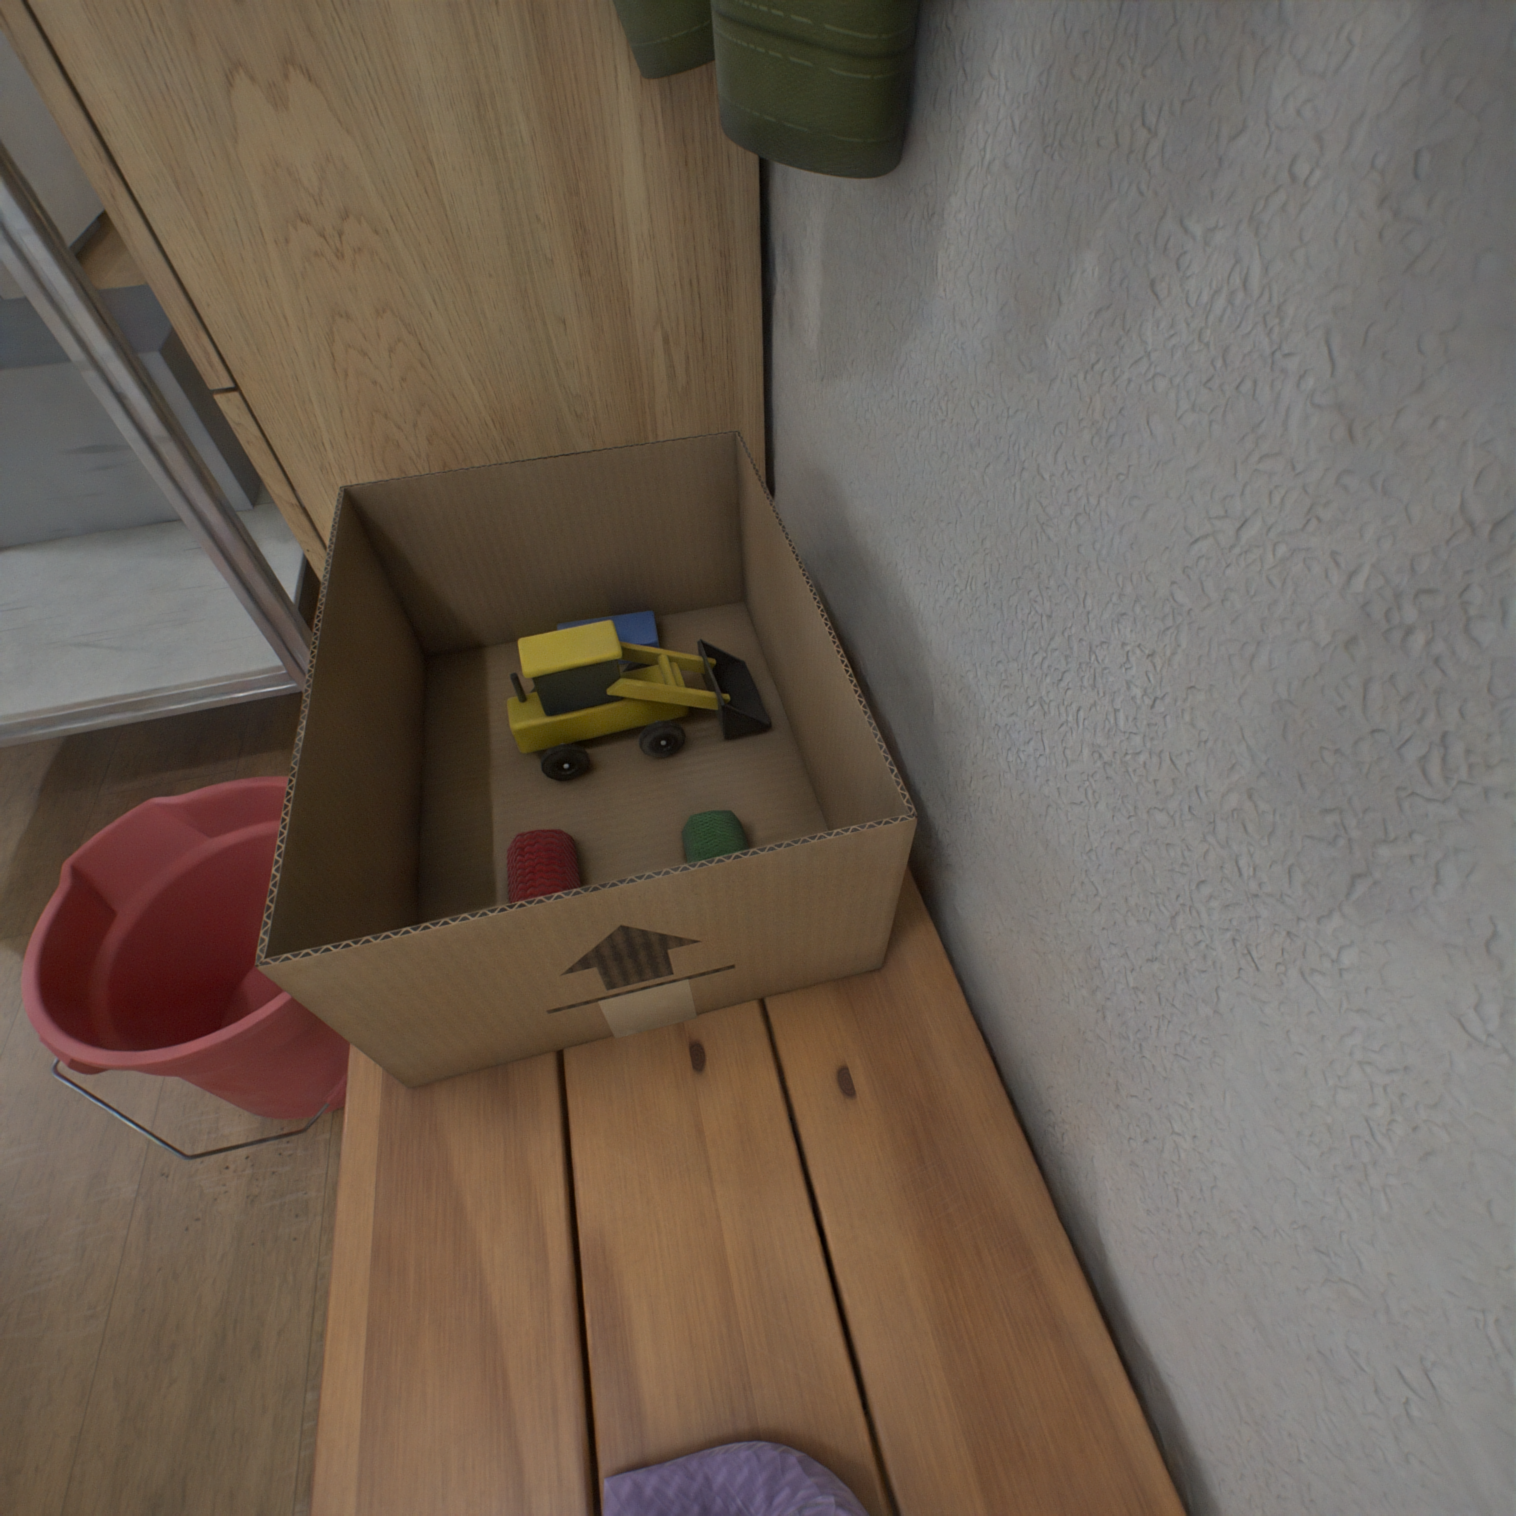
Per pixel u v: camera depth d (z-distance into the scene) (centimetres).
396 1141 41.2
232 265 51.5
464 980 35.1
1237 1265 28.2
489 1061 42.6
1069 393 27.4
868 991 46.0
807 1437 33.5
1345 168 16.5
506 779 55.9
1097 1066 35.5
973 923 47.2
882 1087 42.5
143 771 115.9
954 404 35.9
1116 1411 33.8
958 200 31.9
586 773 56.1
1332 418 17.9
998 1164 40.0
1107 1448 33.1
